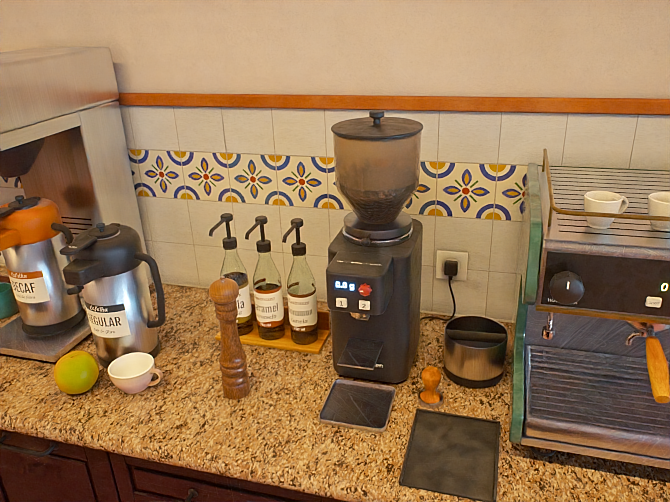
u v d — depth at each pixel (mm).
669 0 1231
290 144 1597
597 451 1068
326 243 1692
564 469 1129
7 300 1736
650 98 1309
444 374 1418
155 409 1338
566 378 1253
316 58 1493
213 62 1576
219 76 1588
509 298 1599
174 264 1882
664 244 966
